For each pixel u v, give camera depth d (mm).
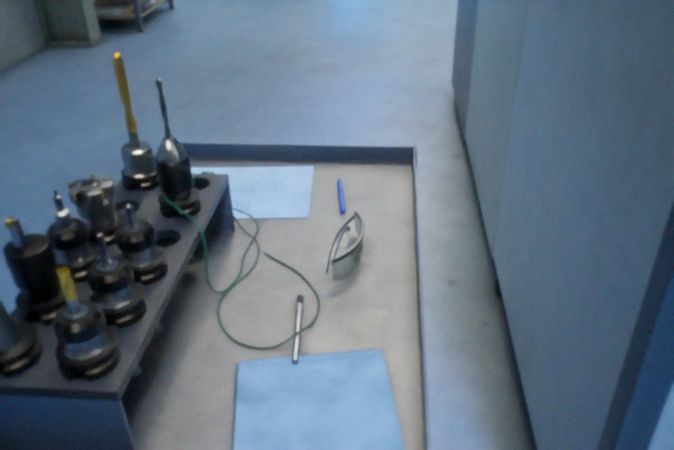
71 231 770
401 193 1214
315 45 4973
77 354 640
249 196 1216
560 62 1388
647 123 908
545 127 1506
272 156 1357
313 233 1097
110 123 3655
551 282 1412
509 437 1682
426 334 2039
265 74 4373
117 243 766
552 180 1428
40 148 3370
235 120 3655
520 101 1807
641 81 934
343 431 718
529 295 1625
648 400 932
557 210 1378
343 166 1321
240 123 3614
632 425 963
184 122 3645
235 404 761
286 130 3512
